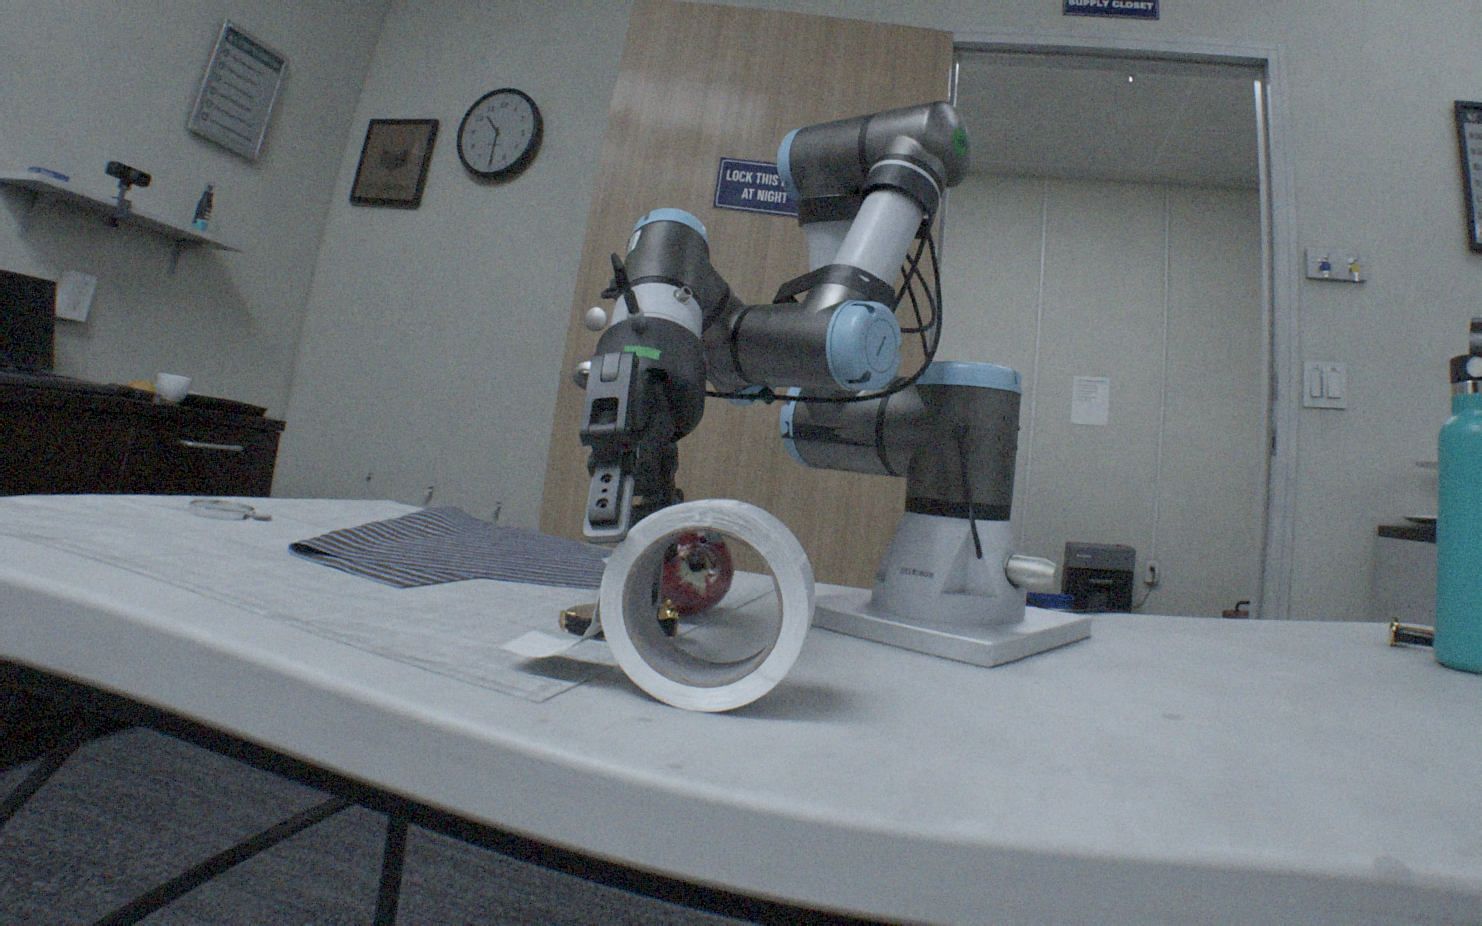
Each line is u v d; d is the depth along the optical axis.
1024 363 4.888
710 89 2.239
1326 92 2.163
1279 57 2.200
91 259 1.763
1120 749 0.370
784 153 0.785
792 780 0.306
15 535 0.428
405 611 0.463
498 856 1.354
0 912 1.006
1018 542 4.617
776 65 2.264
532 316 2.373
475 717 0.317
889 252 0.643
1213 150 4.449
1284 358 1.989
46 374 1.460
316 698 0.321
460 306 2.423
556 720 0.334
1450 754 0.353
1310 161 2.121
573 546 0.868
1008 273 5.048
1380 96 2.132
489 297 2.414
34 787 0.454
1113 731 0.401
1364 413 1.925
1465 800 0.296
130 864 1.123
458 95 2.636
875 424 0.711
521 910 1.193
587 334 2.061
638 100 2.223
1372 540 1.838
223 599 0.394
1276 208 2.095
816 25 2.300
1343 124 2.131
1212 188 4.973
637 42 2.266
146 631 0.344
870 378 0.575
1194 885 0.251
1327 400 1.947
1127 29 2.310
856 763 0.333
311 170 2.518
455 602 0.515
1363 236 2.043
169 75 1.948
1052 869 0.261
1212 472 4.533
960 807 0.291
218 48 2.072
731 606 0.673
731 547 1.949
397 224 2.544
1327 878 0.243
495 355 2.361
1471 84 2.092
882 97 2.254
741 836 0.281
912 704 0.437
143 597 0.367
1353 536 1.850
